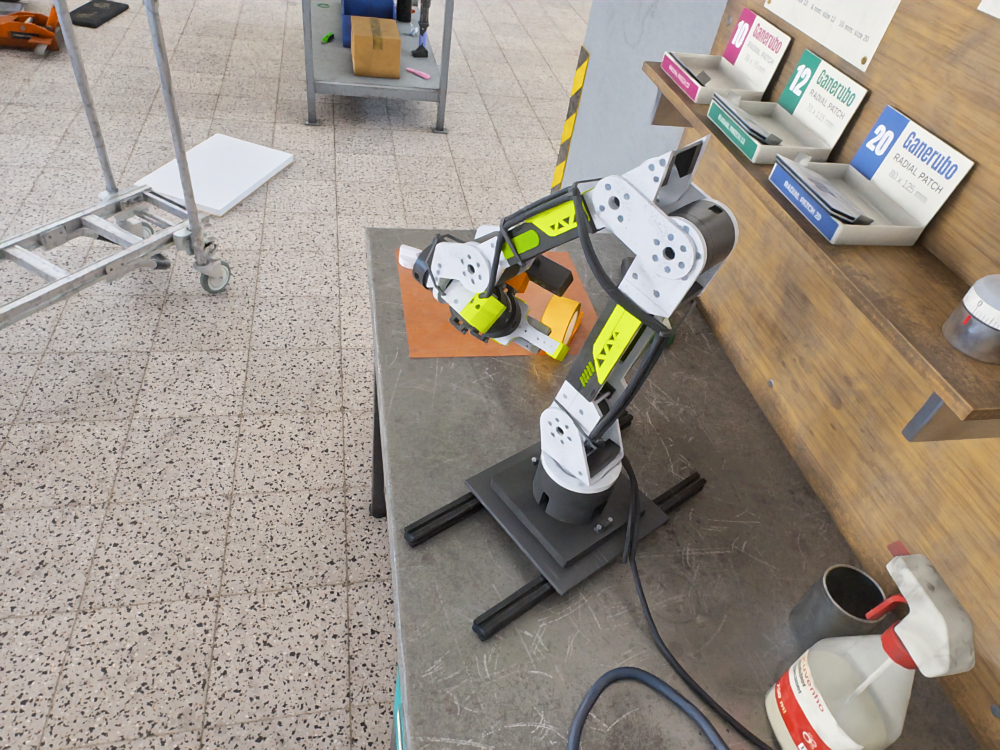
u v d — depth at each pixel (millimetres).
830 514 914
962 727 728
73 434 1908
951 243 726
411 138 3613
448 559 785
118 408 1997
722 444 989
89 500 1763
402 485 853
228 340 2274
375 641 1596
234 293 2459
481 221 3084
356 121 3669
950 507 735
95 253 2514
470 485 835
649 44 1461
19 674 1443
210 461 1904
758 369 1060
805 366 954
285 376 2188
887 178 786
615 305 608
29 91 3368
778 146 853
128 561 1656
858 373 858
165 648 1520
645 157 1492
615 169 1652
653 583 801
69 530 1695
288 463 1937
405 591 748
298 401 2117
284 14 4765
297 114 3626
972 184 701
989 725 702
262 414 2057
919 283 694
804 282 951
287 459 1947
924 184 740
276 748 1405
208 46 4134
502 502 823
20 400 1969
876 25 818
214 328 2308
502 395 999
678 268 544
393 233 1280
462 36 4984
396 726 955
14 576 1593
